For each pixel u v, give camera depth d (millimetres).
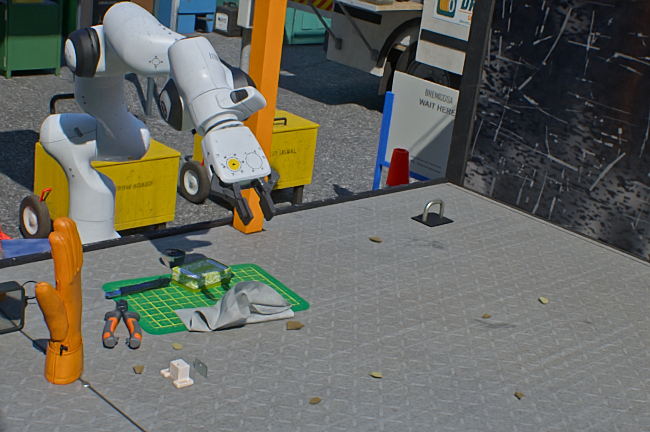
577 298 2343
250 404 1737
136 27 2080
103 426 1621
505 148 2902
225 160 1801
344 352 1956
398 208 2776
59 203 4639
